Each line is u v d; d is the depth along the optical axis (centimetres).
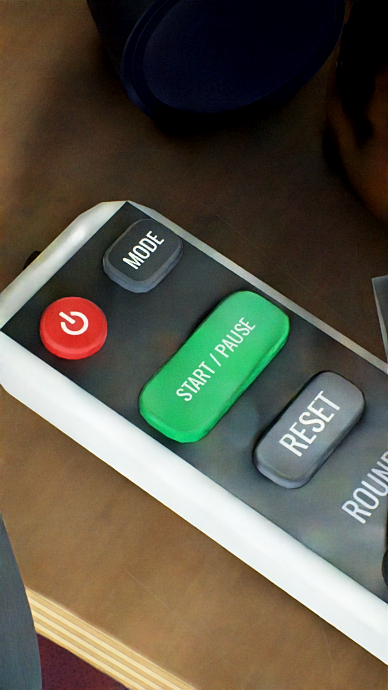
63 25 39.2
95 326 32.8
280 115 38.4
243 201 37.0
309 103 38.6
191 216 36.7
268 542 31.2
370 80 34.7
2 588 9.9
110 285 33.7
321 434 32.0
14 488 32.9
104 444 32.5
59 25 39.2
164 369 32.4
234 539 31.8
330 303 35.8
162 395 32.1
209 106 37.0
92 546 32.5
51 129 37.6
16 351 32.8
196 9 34.5
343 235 36.8
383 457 32.2
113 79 38.5
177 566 32.4
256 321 33.2
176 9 34.4
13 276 35.5
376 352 35.3
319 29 36.3
